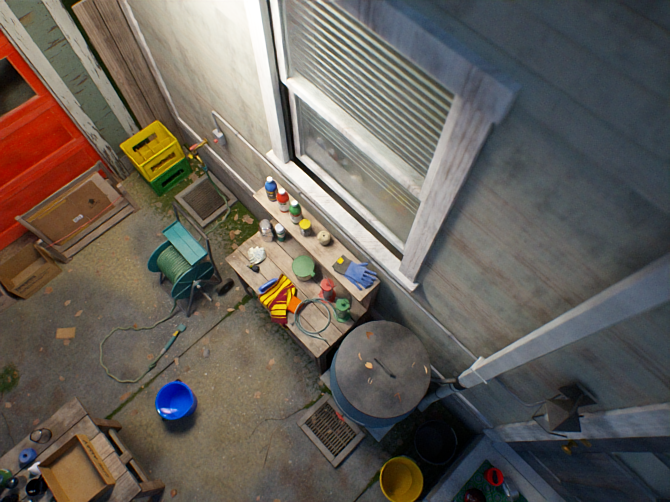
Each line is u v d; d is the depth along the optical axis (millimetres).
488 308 2065
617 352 1558
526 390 2330
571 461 2637
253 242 3408
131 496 2809
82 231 4309
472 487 3219
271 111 2361
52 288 4151
